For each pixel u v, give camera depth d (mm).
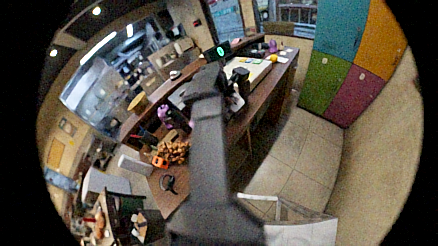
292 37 993
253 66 520
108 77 2124
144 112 408
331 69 660
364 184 273
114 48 1919
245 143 648
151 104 432
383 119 262
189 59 2308
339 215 327
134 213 523
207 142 107
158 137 457
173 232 58
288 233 145
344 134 889
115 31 958
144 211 586
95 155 1352
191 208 67
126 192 1001
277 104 980
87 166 1152
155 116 545
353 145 621
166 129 476
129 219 739
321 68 741
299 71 1314
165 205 247
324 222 123
